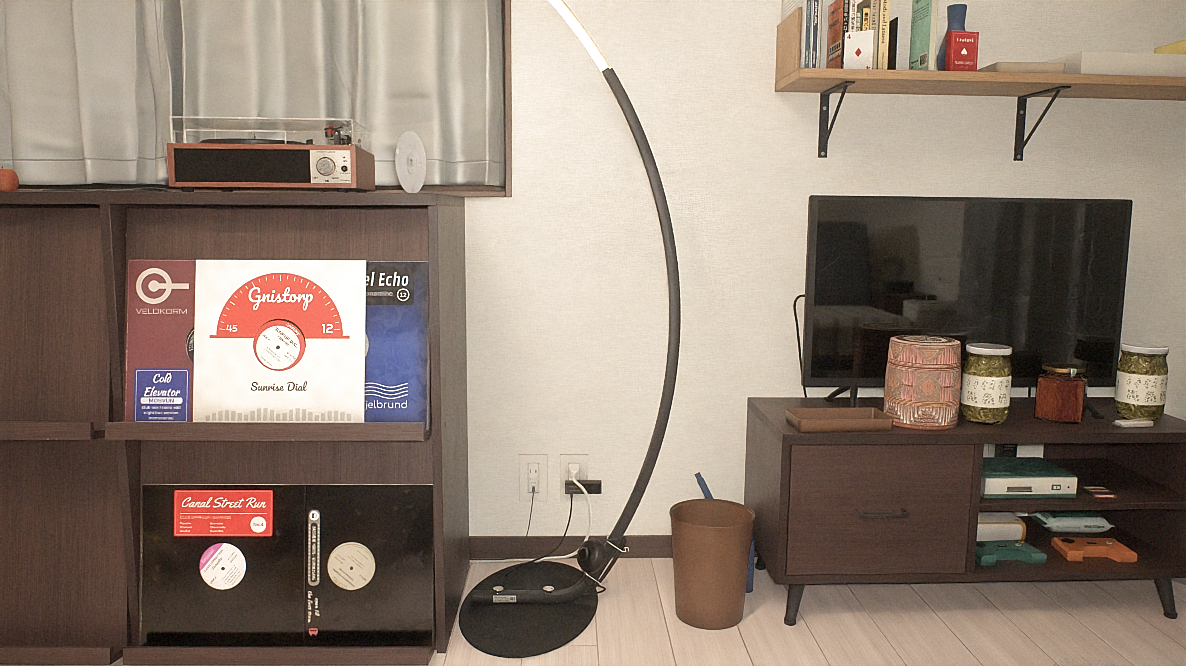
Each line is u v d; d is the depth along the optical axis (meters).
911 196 1.898
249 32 1.956
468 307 2.083
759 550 1.950
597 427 2.135
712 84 2.029
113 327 1.587
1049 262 1.924
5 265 1.600
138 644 1.674
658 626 1.818
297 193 1.561
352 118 2.052
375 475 1.685
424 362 1.617
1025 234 1.913
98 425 1.596
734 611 1.809
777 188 2.068
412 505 1.681
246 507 1.666
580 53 2.009
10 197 1.545
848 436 1.749
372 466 1.685
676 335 1.825
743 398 2.137
